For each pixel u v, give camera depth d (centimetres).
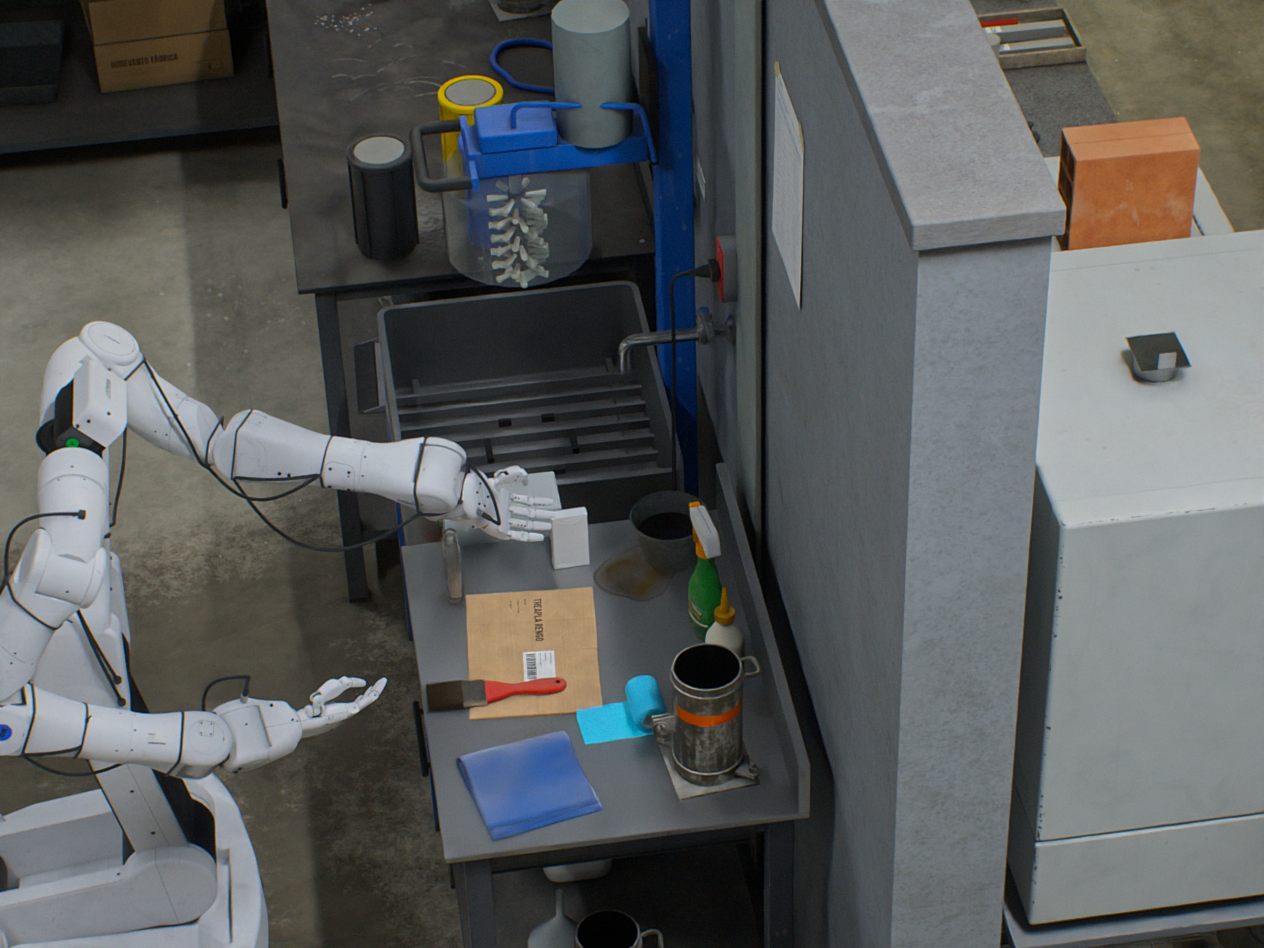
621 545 511.3
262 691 600.3
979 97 370.4
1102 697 408.5
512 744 471.0
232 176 744.5
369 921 552.0
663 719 460.9
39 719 441.9
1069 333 419.9
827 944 490.0
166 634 614.2
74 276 713.2
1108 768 417.3
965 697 400.4
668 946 521.5
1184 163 454.4
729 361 526.6
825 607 452.4
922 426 370.3
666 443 537.9
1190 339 418.0
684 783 466.3
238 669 605.5
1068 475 395.8
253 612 618.7
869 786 431.5
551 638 493.0
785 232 447.4
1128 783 419.8
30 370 685.0
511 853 457.4
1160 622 401.3
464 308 564.8
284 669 605.1
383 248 572.7
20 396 677.6
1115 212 458.4
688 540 499.4
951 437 372.1
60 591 431.6
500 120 507.3
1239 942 477.8
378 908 554.4
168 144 756.6
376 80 624.9
